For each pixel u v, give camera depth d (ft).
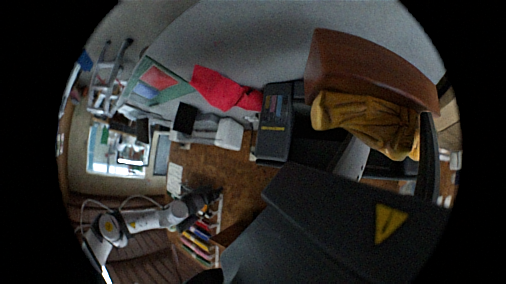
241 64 0.684
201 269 4.247
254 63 0.664
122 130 4.710
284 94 0.769
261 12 0.310
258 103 1.160
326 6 0.207
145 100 1.224
